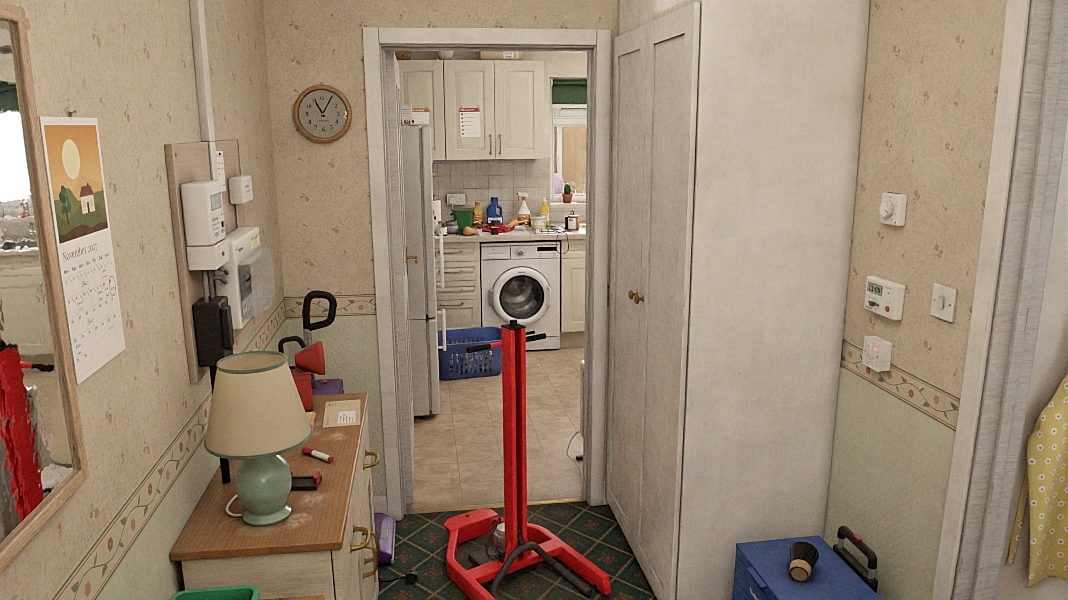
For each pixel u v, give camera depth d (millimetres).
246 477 1654
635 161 2788
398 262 3210
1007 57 1647
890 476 2172
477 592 2676
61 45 1175
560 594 2792
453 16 2905
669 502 2513
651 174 2595
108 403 1314
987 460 1825
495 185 6049
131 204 1456
